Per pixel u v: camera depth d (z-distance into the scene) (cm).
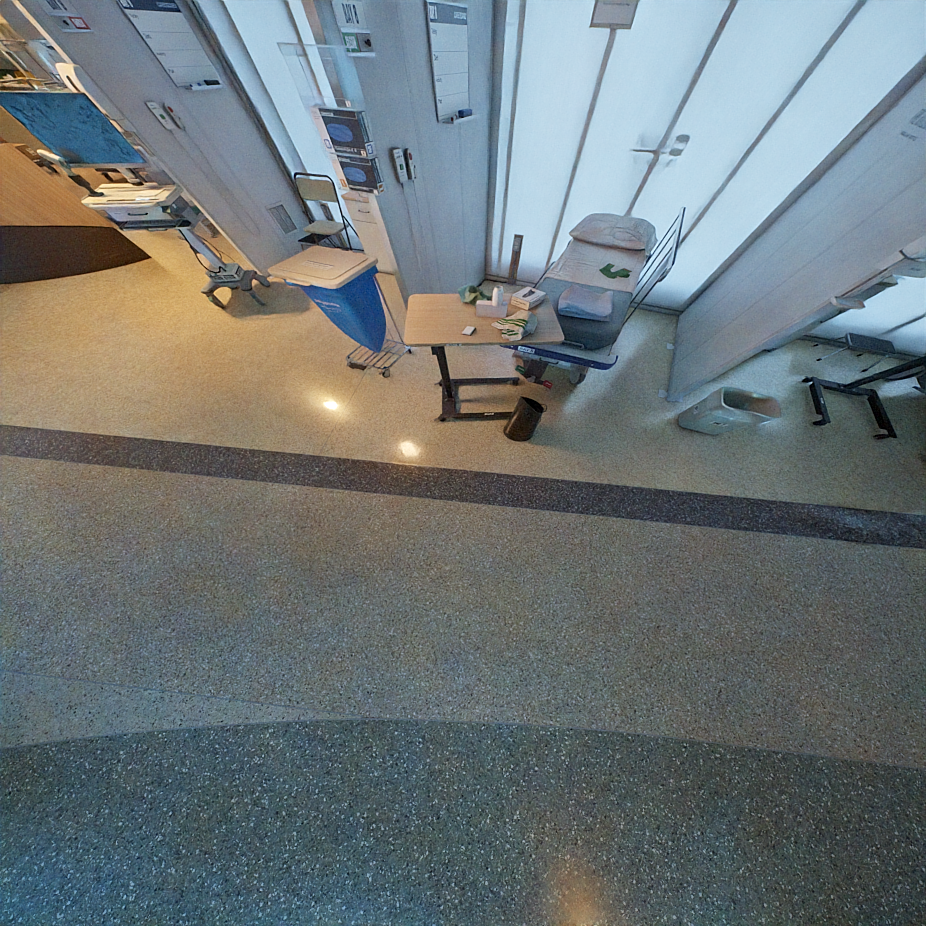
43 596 121.7
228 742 98.7
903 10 108.2
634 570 134.6
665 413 192.3
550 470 164.4
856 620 125.4
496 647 116.2
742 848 88.8
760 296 152.6
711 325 190.8
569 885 84.0
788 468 169.9
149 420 176.5
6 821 87.7
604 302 137.3
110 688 105.7
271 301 255.8
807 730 104.7
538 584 130.0
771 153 152.0
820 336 237.6
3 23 371.6
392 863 85.4
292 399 189.7
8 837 86.0
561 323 133.5
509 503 152.1
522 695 108.0
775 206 171.2
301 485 154.5
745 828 91.1
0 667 108.2
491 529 143.8
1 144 203.3
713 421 166.8
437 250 189.3
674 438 180.3
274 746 98.5
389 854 86.3
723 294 196.3
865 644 120.4
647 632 120.6
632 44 133.9
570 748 100.3
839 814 93.4
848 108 131.9
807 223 144.5
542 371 181.0
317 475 158.2
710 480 163.7
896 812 94.0
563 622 121.8
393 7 96.4
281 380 199.5
